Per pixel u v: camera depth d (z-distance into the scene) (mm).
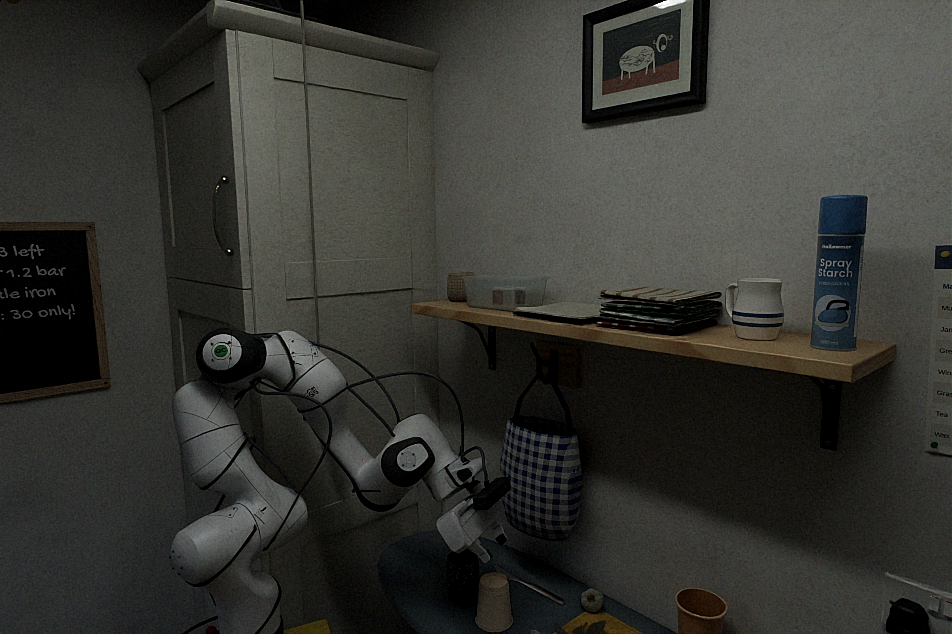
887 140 866
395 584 1385
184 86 1471
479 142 1501
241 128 1287
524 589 1360
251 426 1368
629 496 1269
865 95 880
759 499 1060
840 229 810
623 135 1191
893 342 886
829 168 925
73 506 1662
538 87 1340
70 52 1558
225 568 1030
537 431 1433
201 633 1876
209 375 1088
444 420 1728
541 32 1318
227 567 1032
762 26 976
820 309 840
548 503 1286
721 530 1121
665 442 1191
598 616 1260
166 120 1631
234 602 1067
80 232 1603
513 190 1430
